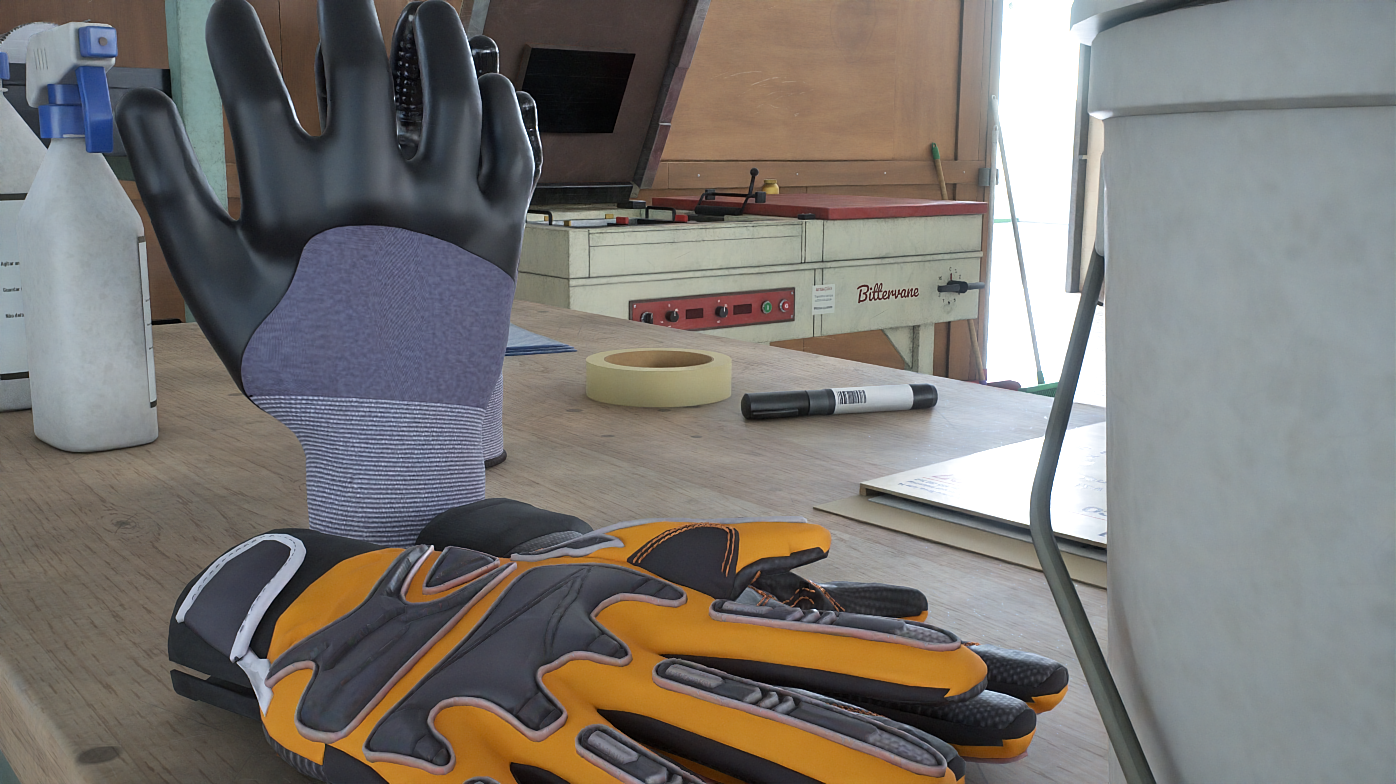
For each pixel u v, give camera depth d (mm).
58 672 446
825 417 871
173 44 1336
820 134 4930
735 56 4627
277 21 3637
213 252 479
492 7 3043
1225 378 153
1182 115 157
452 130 495
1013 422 859
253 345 484
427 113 498
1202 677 164
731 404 913
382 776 329
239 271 484
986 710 363
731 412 885
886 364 5352
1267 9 136
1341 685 141
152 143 465
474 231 504
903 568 561
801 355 1127
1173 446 167
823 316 3208
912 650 343
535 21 3131
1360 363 133
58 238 732
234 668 388
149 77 1341
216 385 971
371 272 490
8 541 591
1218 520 157
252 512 640
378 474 501
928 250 3405
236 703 390
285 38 3657
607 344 1182
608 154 3511
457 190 496
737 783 359
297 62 3688
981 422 859
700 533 398
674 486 693
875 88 5070
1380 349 130
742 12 4618
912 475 689
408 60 682
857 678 344
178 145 470
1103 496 650
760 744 323
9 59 1281
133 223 755
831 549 587
